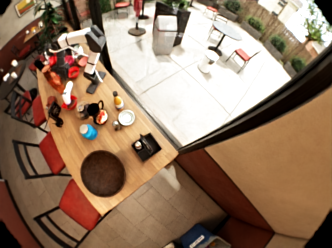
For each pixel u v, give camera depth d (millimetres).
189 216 1408
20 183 998
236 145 503
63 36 392
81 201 707
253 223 850
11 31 874
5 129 1217
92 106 591
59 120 611
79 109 640
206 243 841
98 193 501
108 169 599
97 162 592
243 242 743
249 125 402
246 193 653
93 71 694
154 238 1211
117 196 561
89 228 627
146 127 731
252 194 595
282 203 367
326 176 116
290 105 225
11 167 1023
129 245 1104
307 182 206
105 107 737
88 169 556
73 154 598
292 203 295
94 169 578
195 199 1519
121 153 654
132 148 674
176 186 1564
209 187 1242
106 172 591
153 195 1476
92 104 582
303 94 174
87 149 627
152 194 1480
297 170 250
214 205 1504
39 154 1335
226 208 1279
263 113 324
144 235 1215
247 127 416
